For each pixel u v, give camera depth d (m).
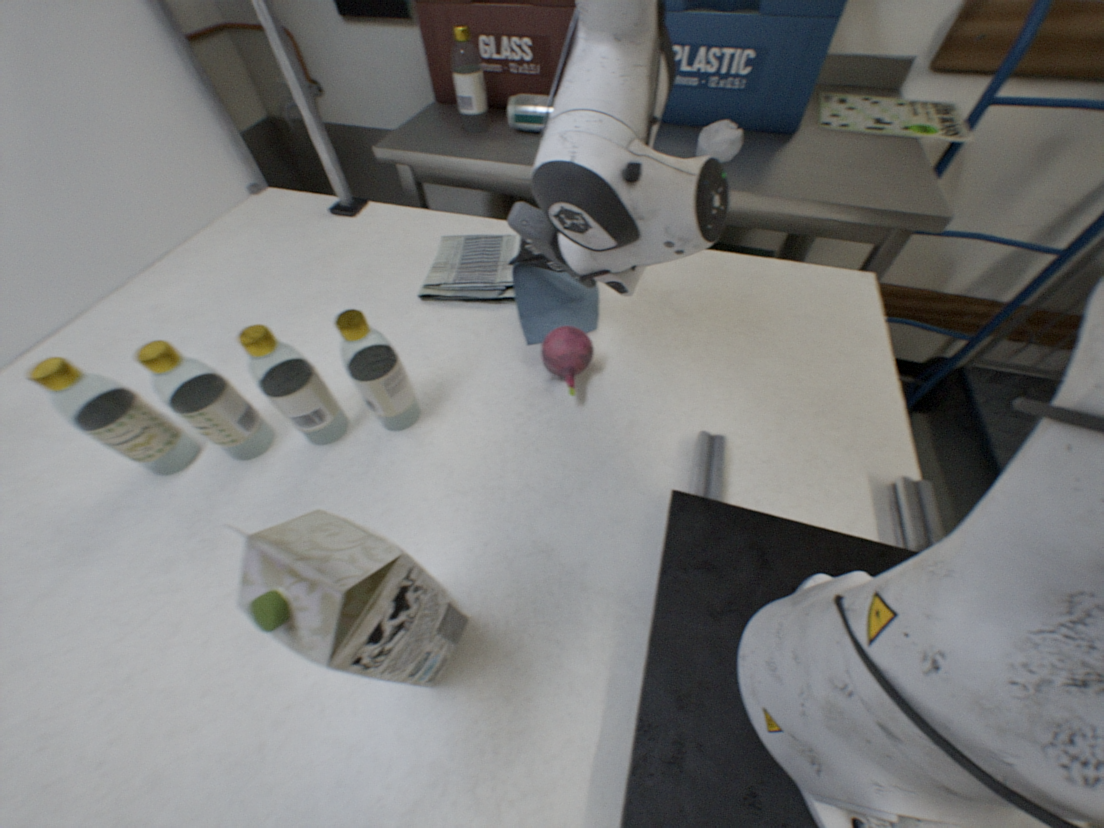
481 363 0.637
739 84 0.839
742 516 0.445
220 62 1.429
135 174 0.765
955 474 1.363
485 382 0.614
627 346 0.649
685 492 0.463
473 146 0.895
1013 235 1.183
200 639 0.424
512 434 0.559
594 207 0.356
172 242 0.845
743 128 0.895
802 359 0.622
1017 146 1.042
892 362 0.613
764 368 0.614
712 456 0.502
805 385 0.593
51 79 0.644
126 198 0.761
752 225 0.817
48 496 0.525
